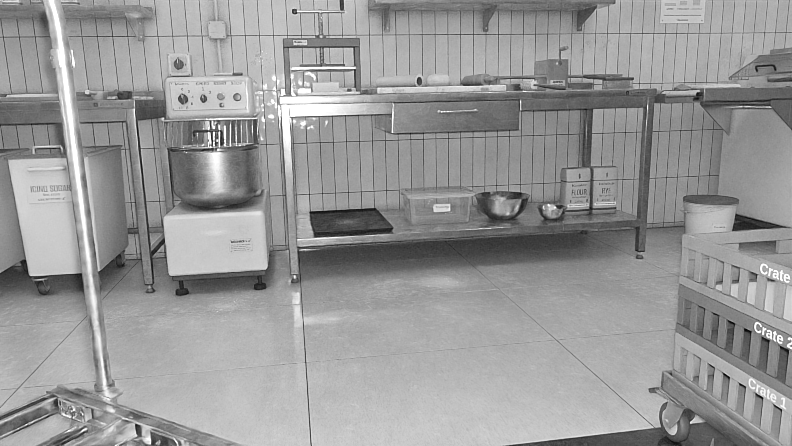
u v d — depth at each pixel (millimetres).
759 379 1227
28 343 2302
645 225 3249
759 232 1468
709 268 1361
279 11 3396
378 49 3525
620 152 3902
